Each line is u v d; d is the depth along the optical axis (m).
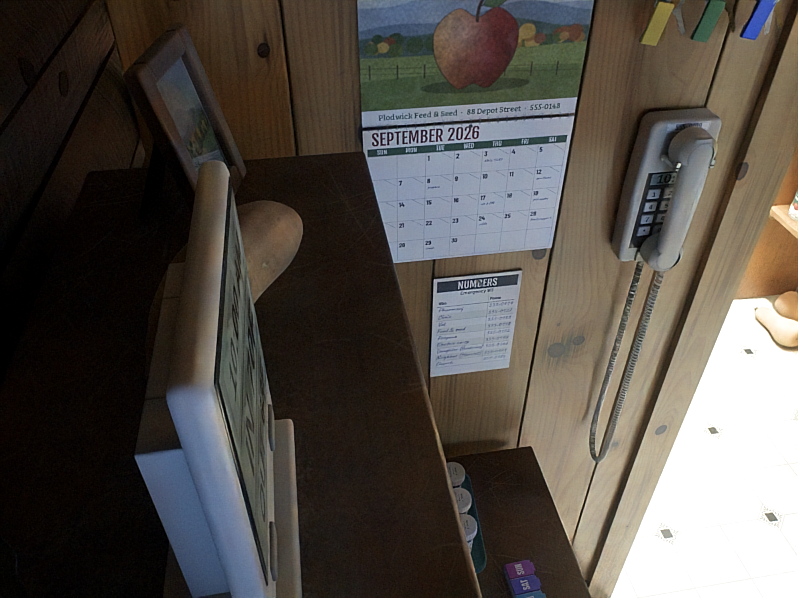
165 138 0.450
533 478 1.224
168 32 0.483
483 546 1.099
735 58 0.874
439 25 0.779
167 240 0.499
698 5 0.821
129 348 0.408
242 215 0.428
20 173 0.472
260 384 0.292
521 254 1.022
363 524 0.315
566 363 1.198
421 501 0.325
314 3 0.745
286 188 0.560
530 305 1.093
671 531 1.969
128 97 0.804
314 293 0.451
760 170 0.976
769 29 0.826
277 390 0.381
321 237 0.503
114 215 0.526
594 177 0.955
